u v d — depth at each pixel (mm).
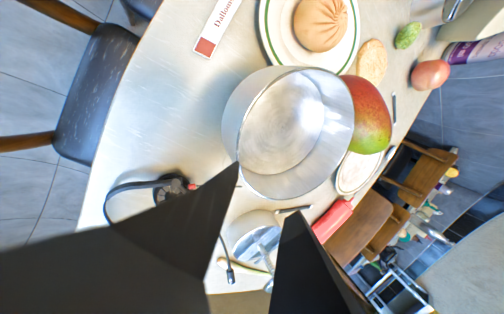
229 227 342
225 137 139
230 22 193
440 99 752
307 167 189
